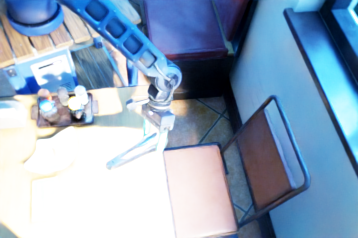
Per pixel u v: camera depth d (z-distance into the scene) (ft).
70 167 3.601
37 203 3.340
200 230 4.173
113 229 3.302
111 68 6.672
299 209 4.414
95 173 3.587
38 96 4.036
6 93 6.799
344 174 3.389
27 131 3.783
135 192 3.513
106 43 7.709
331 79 3.529
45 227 3.263
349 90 3.470
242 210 5.924
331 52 3.736
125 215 3.382
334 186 3.581
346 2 3.795
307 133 4.021
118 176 3.590
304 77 3.962
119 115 3.985
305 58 3.718
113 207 3.414
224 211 4.317
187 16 6.300
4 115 3.602
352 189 3.287
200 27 6.142
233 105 6.571
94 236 3.254
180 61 5.964
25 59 3.893
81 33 4.093
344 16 3.806
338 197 3.529
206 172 4.579
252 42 5.433
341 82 3.518
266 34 4.879
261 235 5.718
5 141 3.699
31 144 3.704
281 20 4.384
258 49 5.222
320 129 3.737
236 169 6.320
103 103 4.056
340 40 3.741
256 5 5.129
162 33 6.005
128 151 3.067
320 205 3.894
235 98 6.576
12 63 3.845
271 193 3.691
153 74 2.780
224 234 4.191
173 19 6.210
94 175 3.575
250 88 5.726
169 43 5.894
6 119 3.650
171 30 6.046
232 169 6.313
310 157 4.008
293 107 4.299
